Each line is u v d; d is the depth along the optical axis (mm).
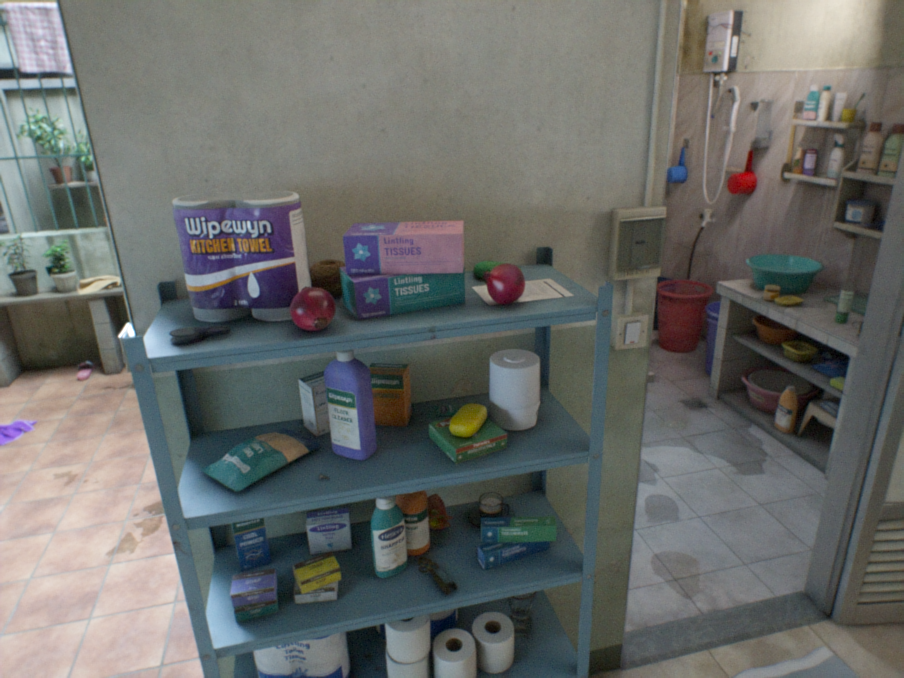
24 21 3179
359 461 1325
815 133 3475
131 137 1230
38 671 2180
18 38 3192
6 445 3605
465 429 1316
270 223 1120
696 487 3038
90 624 2367
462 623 1733
